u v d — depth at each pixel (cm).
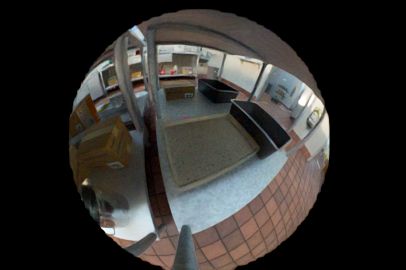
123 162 32.0
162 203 45.0
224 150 38.1
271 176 40.2
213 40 38.8
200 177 29.1
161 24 12.0
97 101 127.8
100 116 52.5
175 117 61.9
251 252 19.7
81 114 25.6
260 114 69.4
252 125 48.0
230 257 20.3
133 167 36.9
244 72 194.0
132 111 39.0
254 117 76.7
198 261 19.0
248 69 176.8
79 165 14.9
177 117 62.1
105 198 13.9
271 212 42.6
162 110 66.2
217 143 40.2
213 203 30.3
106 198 14.4
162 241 27.6
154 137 78.0
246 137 45.6
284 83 286.0
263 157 44.6
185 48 177.6
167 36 31.2
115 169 33.1
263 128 69.1
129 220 19.7
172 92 73.5
